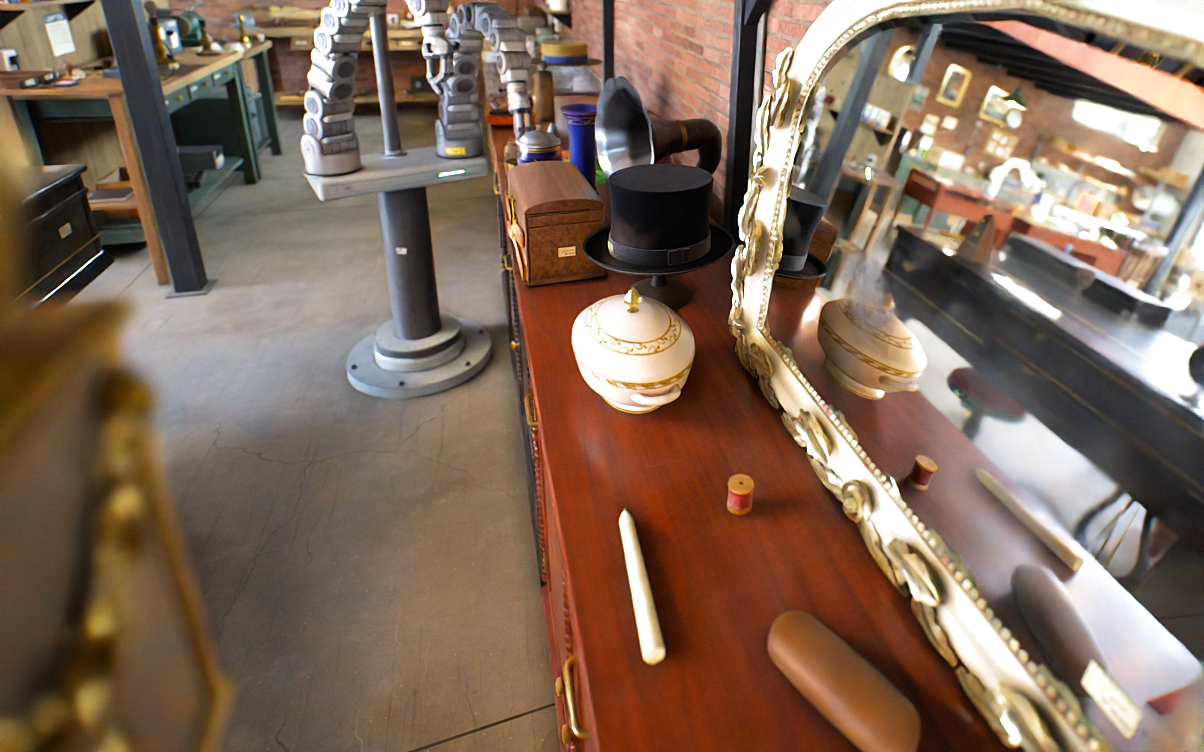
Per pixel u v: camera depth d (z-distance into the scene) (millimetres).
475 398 2529
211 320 2930
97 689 166
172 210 3003
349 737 1421
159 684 215
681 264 1263
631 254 1246
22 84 2781
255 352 2723
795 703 621
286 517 1953
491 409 2474
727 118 1942
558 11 4557
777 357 1078
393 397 2495
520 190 1412
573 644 1041
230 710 1458
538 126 1643
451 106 2417
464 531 1945
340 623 1658
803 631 647
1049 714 575
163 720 215
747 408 1037
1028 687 596
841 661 620
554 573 1386
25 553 160
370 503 2021
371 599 1724
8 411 151
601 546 776
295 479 2093
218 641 1599
